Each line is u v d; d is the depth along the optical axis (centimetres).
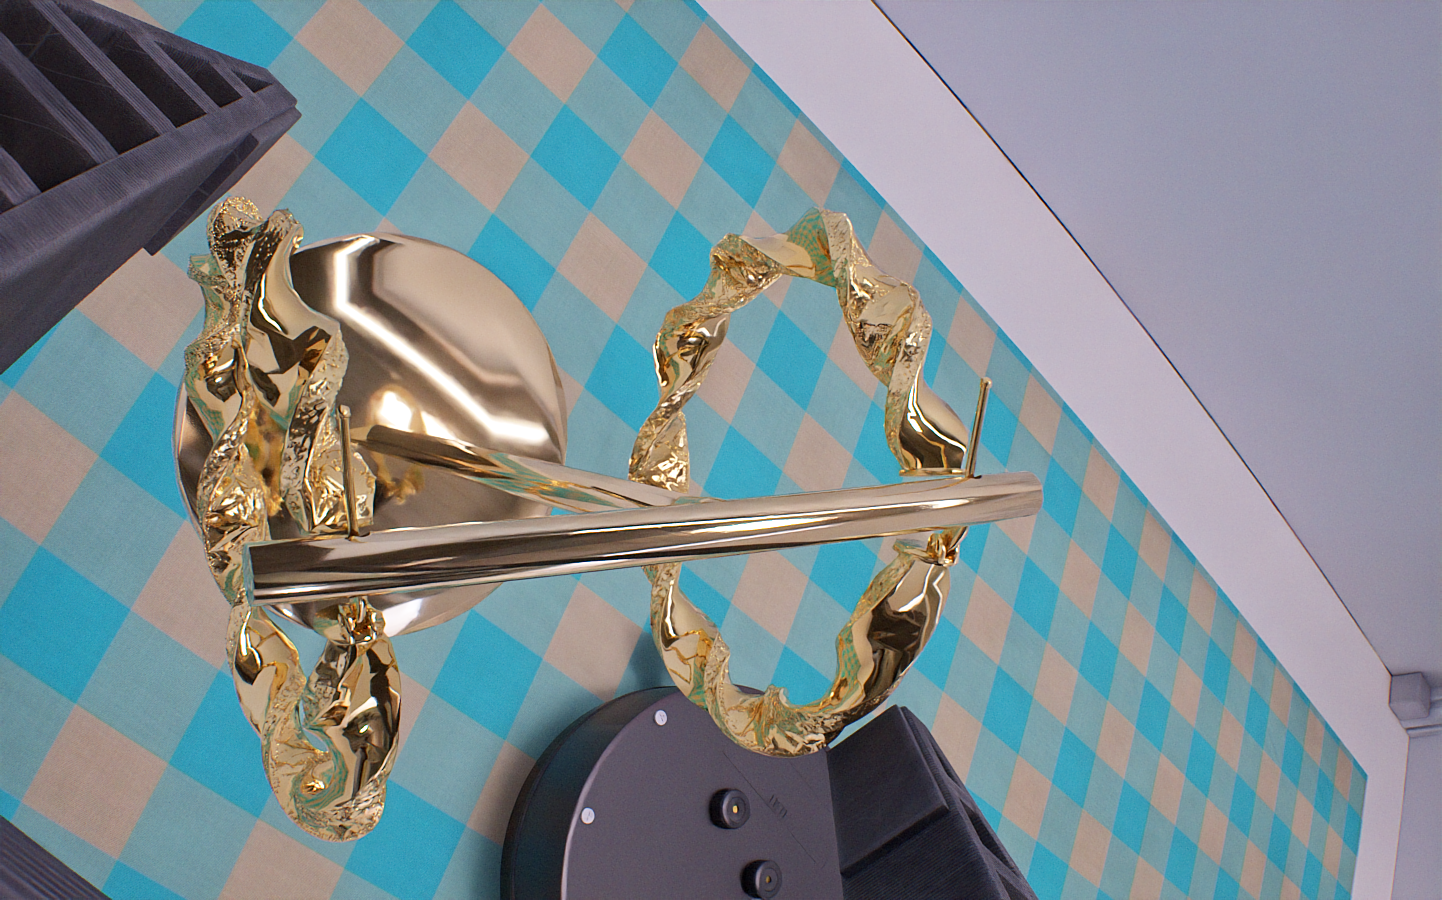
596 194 46.6
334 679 8.4
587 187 46.4
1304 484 79.0
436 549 8.1
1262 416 75.5
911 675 52.7
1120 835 61.1
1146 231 67.5
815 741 12.5
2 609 29.9
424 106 42.2
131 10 35.4
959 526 10.4
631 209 47.6
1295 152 59.3
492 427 17.8
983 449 59.4
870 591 11.1
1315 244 63.4
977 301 61.9
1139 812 62.7
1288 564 81.6
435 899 36.4
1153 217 66.5
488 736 39.0
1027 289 65.3
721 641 14.2
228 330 11.5
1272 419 75.4
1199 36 56.3
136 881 30.6
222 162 8.1
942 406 11.3
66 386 32.3
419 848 36.5
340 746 9.1
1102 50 59.2
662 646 14.3
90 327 33.1
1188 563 71.1
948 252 61.1
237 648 12.1
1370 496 77.4
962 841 10.4
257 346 8.7
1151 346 73.6
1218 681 71.1
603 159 47.2
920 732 12.0
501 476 12.5
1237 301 68.9
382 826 35.9
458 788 37.8
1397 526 78.7
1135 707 64.2
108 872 30.2
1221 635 72.4
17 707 29.6
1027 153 66.3
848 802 11.7
